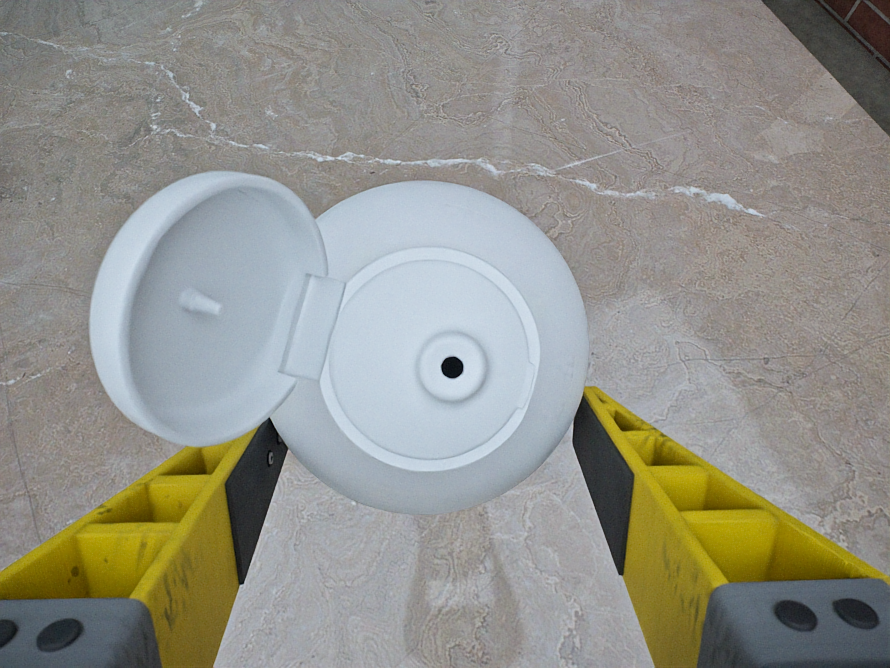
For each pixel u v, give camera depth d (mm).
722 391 431
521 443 124
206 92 544
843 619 75
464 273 97
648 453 125
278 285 94
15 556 400
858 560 85
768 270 466
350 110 533
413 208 124
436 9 576
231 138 524
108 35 573
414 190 128
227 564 110
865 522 396
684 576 89
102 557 94
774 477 408
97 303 67
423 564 393
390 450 97
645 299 459
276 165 513
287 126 528
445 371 267
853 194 490
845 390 429
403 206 124
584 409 142
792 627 74
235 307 88
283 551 397
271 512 407
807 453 414
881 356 438
